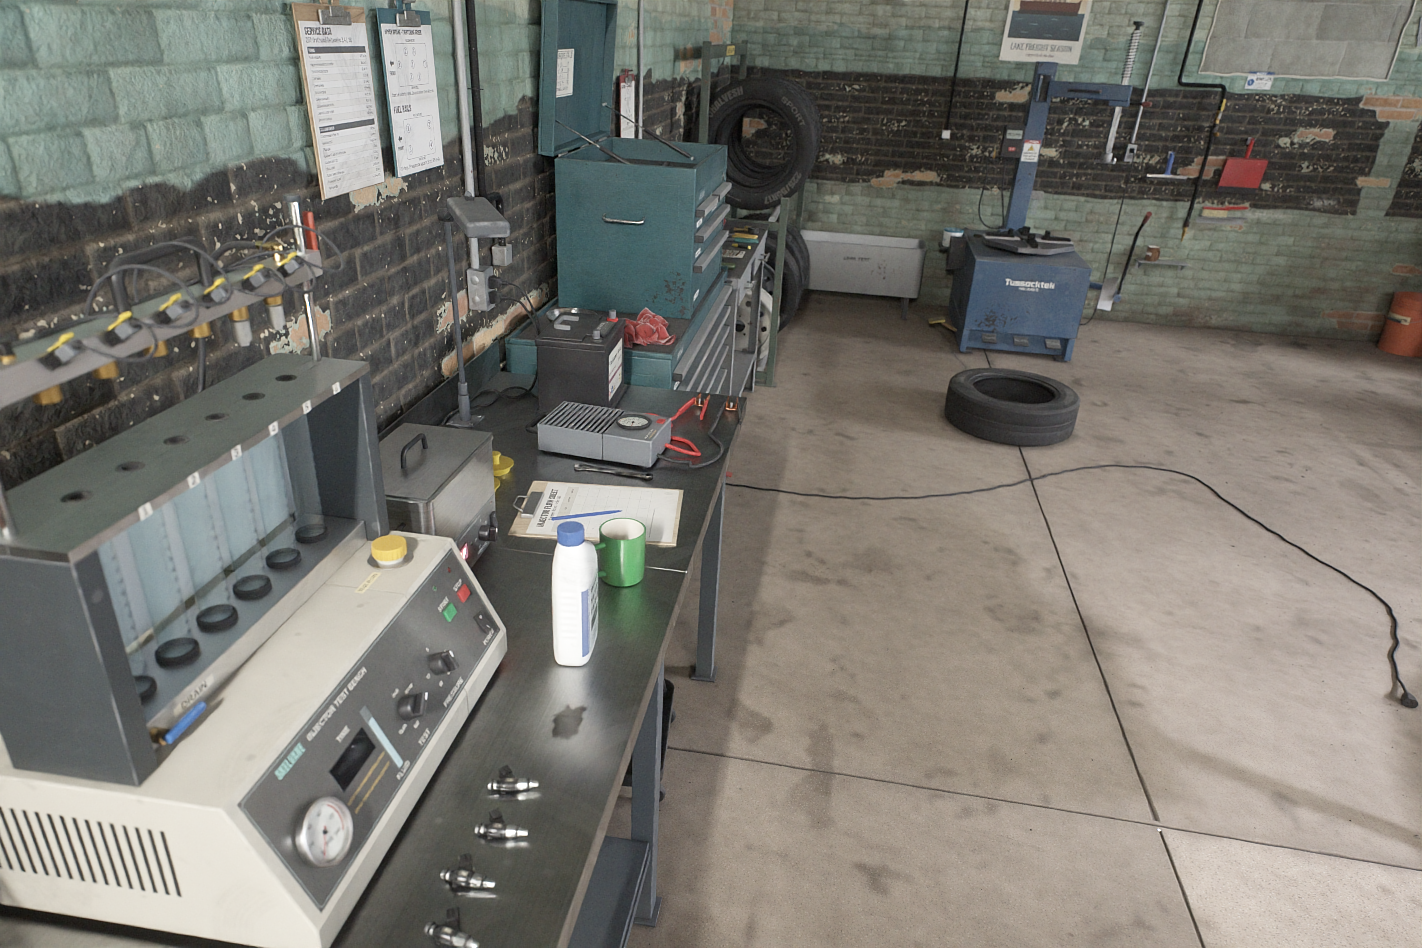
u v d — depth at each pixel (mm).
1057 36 5964
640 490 1912
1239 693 2850
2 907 986
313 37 1546
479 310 2352
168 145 1281
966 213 6521
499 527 1751
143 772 882
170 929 950
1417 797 2496
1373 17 5682
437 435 1593
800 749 2522
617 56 3488
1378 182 6052
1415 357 6173
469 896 1018
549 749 1225
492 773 1182
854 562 3432
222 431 991
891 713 2675
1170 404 5146
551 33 2553
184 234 1332
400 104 1852
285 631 1105
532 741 1237
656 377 2524
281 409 1052
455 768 1187
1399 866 2285
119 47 1185
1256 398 5302
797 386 5117
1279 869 2248
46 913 982
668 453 2093
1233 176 6109
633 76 3678
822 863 2182
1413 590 3463
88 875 932
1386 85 5820
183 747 928
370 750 1050
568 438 2029
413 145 1922
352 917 989
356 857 987
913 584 3314
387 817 1045
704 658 2740
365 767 1036
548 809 1133
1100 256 6503
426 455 1519
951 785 2431
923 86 6220
